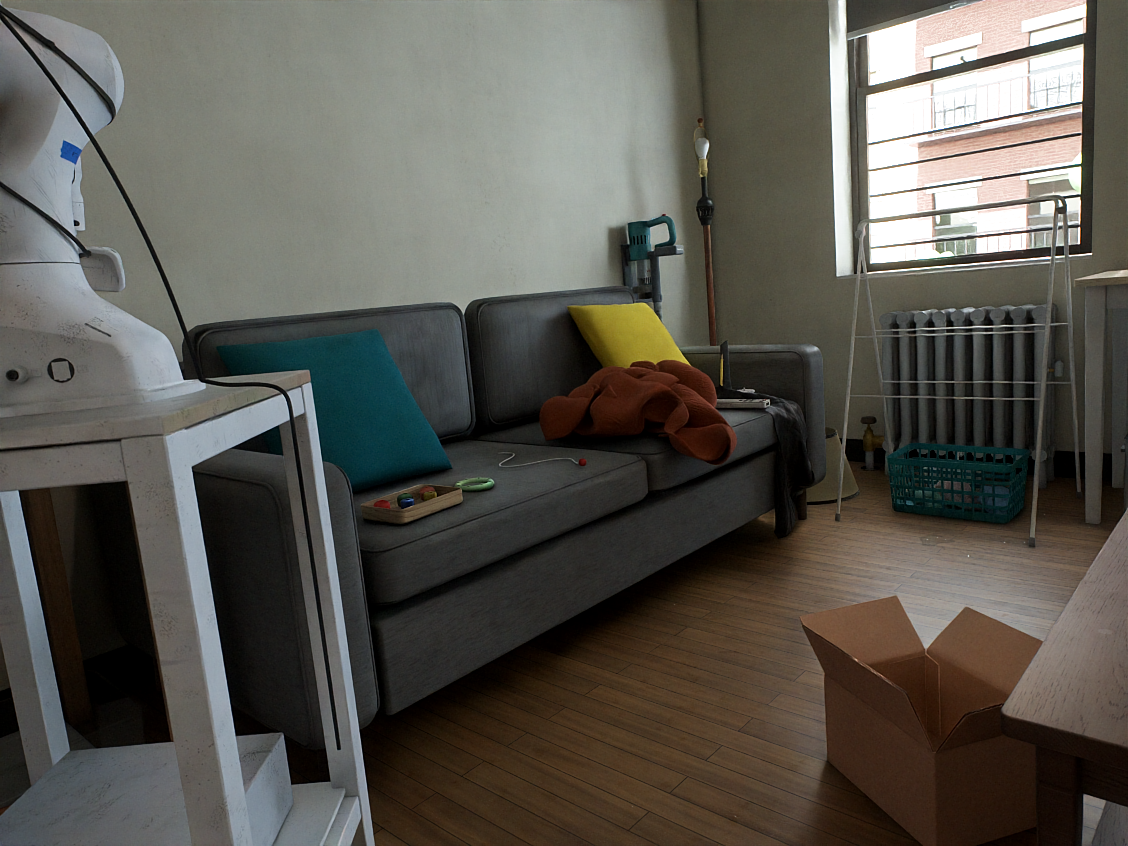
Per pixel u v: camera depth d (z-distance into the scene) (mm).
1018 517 2572
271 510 1258
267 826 958
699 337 3736
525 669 1837
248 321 1844
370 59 2369
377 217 2409
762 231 3590
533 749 1513
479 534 1556
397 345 2108
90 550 1870
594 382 2326
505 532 1607
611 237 3229
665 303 3524
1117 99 2672
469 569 1544
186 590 661
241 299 2110
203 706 678
